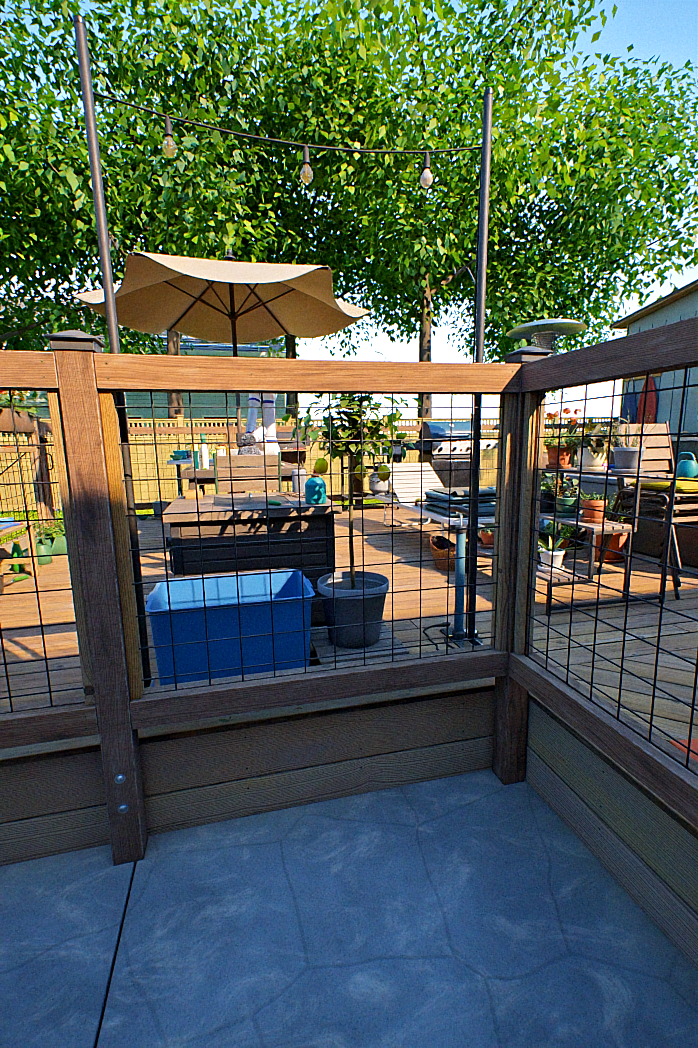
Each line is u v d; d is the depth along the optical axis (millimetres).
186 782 1645
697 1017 1122
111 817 1506
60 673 2037
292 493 2826
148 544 4653
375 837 1619
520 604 1700
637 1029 1099
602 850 1500
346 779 1792
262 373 1399
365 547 4356
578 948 1267
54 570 3741
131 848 1538
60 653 2233
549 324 5462
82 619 1405
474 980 1195
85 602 1385
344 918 1351
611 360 1227
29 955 1277
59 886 1469
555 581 2559
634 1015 1125
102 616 1402
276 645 1836
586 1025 1106
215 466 3046
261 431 4912
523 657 1716
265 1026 1111
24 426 3812
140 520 6160
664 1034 1091
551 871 1487
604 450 2958
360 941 1289
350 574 2033
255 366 1391
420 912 1364
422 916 1353
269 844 1599
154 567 3774
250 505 2358
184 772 1638
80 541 1355
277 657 1848
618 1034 1090
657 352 1099
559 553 2649
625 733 1270
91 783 1569
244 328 4869
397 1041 1080
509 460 1650
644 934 1301
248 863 1530
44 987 1203
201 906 1394
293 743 1717
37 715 1406
